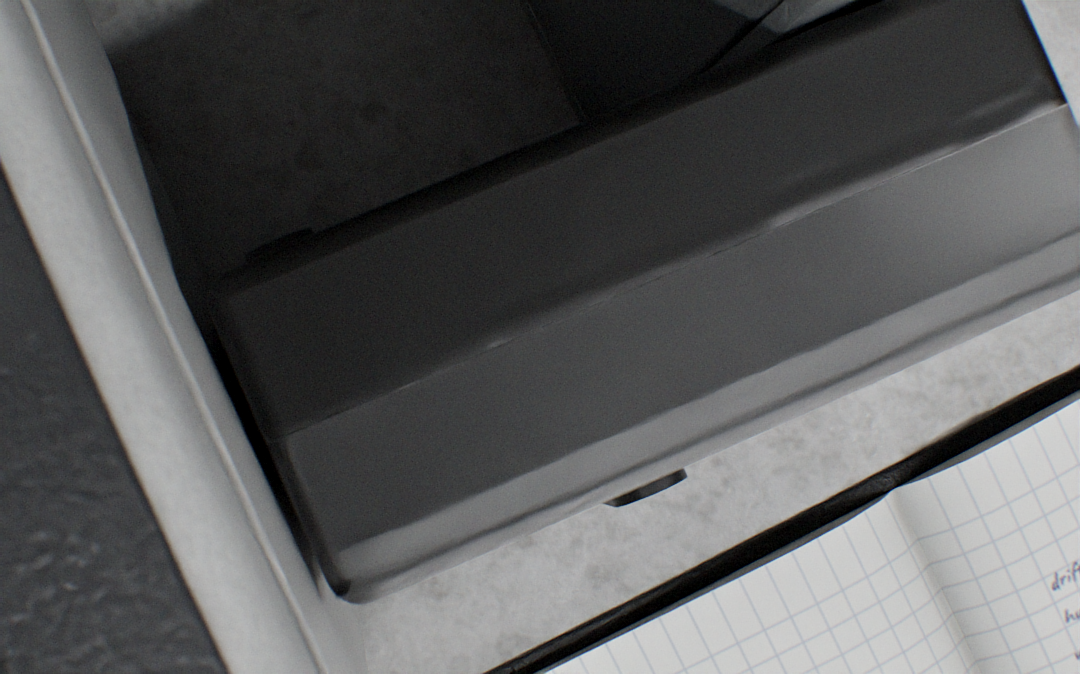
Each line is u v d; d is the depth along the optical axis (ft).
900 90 0.722
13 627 0.481
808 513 1.183
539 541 1.172
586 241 0.708
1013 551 1.159
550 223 0.707
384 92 1.175
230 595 0.497
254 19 1.170
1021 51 0.727
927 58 0.723
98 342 0.494
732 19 0.787
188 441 0.507
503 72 1.183
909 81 0.722
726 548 1.182
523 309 0.705
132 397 0.496
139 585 0.485
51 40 0.570
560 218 0.707
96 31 1.089
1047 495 1.159
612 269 0.708
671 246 0.711
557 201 0.708
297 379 0.696
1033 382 1.205
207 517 0.500
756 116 0.716
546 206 0.707
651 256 0.710
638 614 1.170
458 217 0.704
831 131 0.718
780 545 1.180
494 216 0.705
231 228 1.163
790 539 1.181
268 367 0.695
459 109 1.179
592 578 1.174
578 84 1.141
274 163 1.167
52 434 0.484
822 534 1.155
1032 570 1.159
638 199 0.710
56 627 0.482
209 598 0.494
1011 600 1.163
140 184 0.771
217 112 1.166
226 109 1.166
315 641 0.545
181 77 1.164
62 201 0.499
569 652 1.165
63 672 0.482
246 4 1.170
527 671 1.162
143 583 0.485
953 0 0.725
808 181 0.717
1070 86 1.216
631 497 1.017
